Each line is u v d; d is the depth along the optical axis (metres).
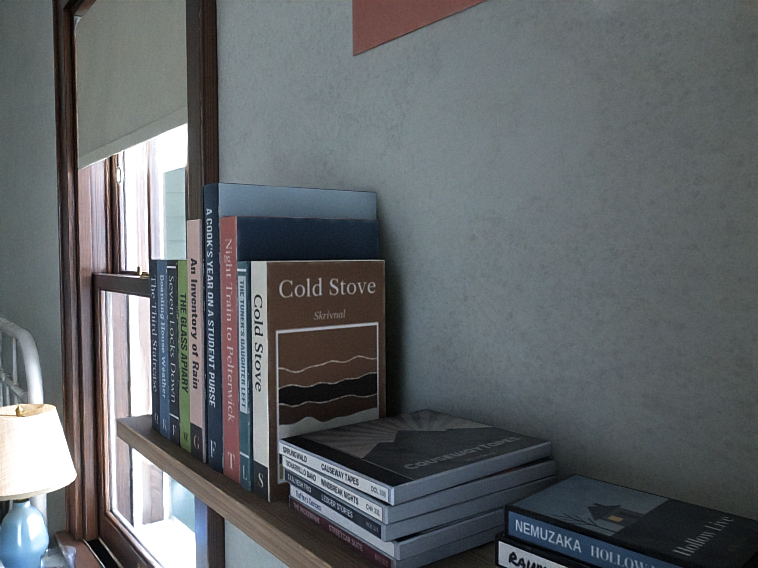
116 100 1.358
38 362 1.719
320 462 0.421
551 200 0.485
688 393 0.407
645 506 0.340
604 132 0.448
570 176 0.471
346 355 0.522
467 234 0.555
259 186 0.558
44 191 1.953
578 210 0.467
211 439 0.561
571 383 0.476
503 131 0.520
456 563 0.388
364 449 0.437
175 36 1.084
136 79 1.251
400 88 0.620
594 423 0.461
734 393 0.385
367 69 0.661
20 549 1.502
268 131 0.831
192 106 0.979
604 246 0.451
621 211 0.440
